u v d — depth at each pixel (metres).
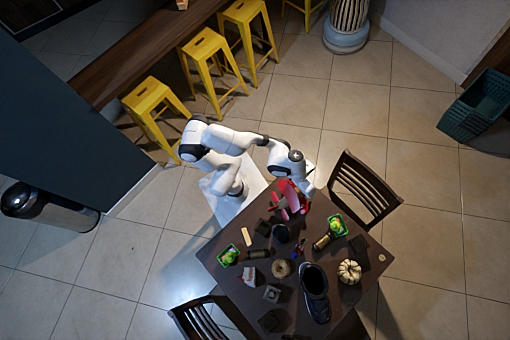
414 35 2.845
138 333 2.162
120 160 2.228
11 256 2.520
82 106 1.722
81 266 2.417
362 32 2.830
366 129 2.653
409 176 2.429
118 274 2.356
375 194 1.627
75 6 3.740
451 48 2.598
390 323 2.015
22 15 3.463
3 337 2.256
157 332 2.151
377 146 2.572
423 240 2.212
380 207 1.646
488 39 2.292
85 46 3.527
